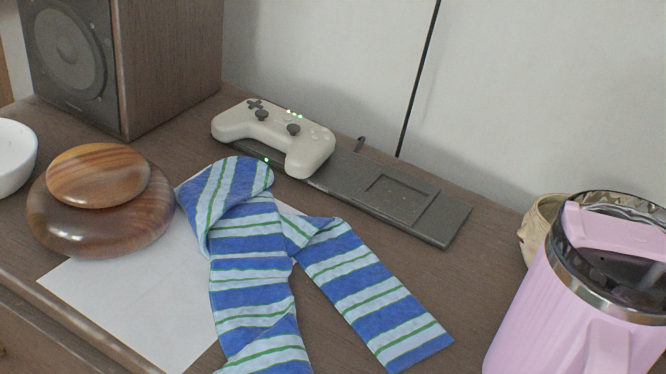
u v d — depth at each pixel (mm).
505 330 438
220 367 553
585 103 751
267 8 923
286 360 542
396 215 723
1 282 615
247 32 966
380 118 918
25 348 633
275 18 925
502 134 829
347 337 597
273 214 689
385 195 755
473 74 807
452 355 598
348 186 758
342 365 572
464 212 750
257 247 658
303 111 989
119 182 614
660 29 670
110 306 587
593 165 786
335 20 873
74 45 725
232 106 883
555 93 764
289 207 731
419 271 679
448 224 729
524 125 806
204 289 618
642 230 377
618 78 717
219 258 637
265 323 588
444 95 844
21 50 1304
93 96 750
